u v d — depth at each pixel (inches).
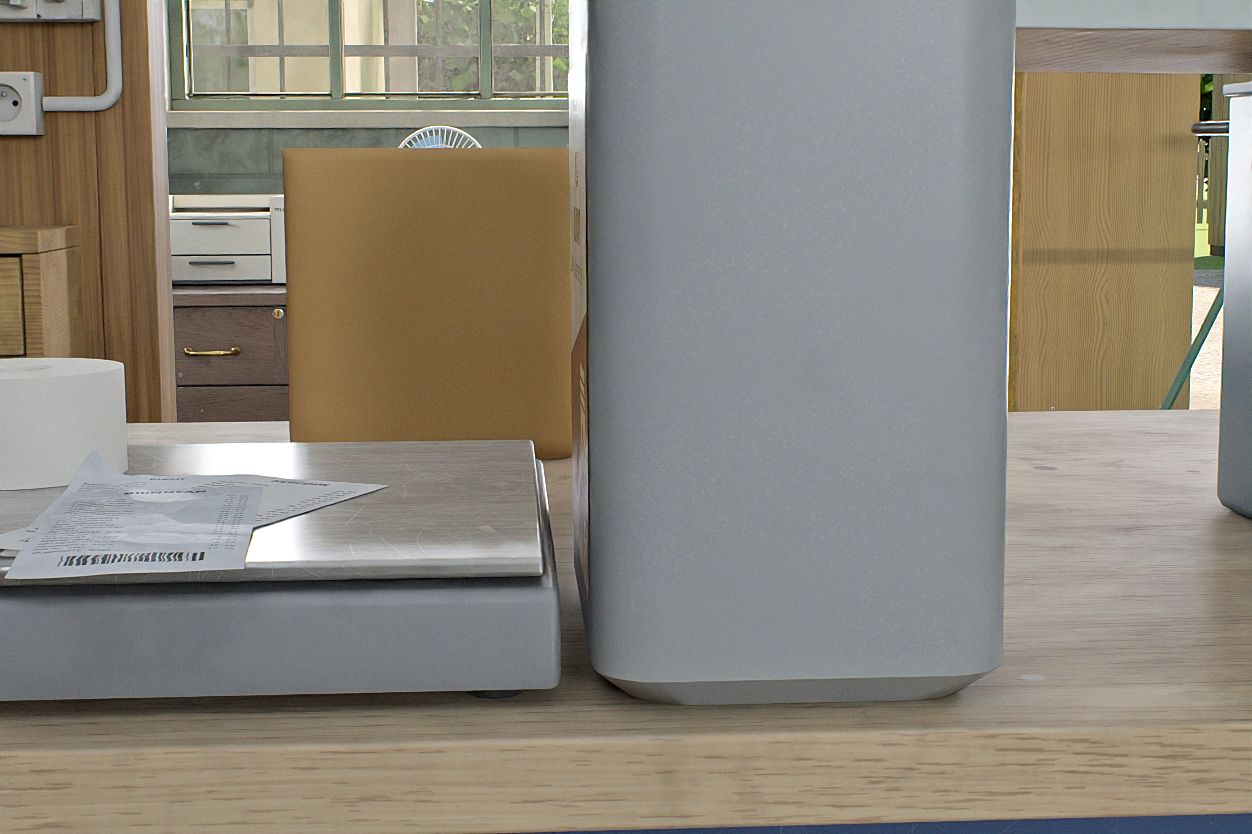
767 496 21.83
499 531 23.88
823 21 21.19
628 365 21.64
